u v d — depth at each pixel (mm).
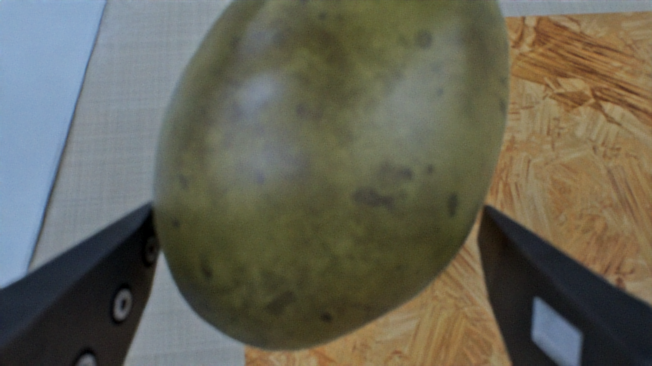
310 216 90
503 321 113
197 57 104
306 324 102
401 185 90
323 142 86
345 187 88
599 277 94
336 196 88
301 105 87
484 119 102
